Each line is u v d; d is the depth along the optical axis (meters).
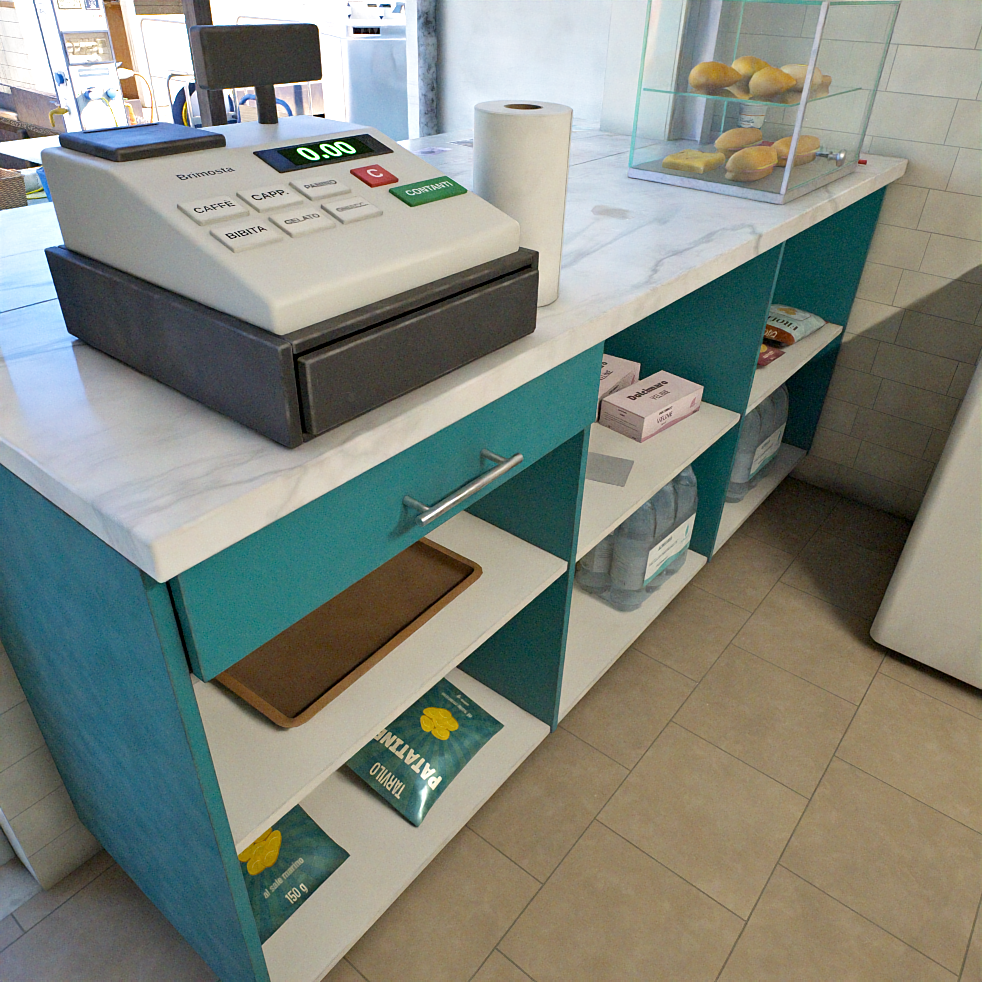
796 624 1.916
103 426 0.712
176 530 0.586
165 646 0.657
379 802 1.344
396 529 0.824
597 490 1.446
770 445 2.132
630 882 1.358
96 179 0.717
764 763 1.573
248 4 8.825
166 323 0.723
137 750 0.856
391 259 0.721
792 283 2.212
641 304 1.058
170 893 1.084
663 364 1.787
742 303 1.608
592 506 1.402
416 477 0.818
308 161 0.807
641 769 1.553
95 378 0.793
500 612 1.163
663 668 1.781
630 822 1.455
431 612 1.127
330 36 5.910
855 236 2.058
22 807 1.218
